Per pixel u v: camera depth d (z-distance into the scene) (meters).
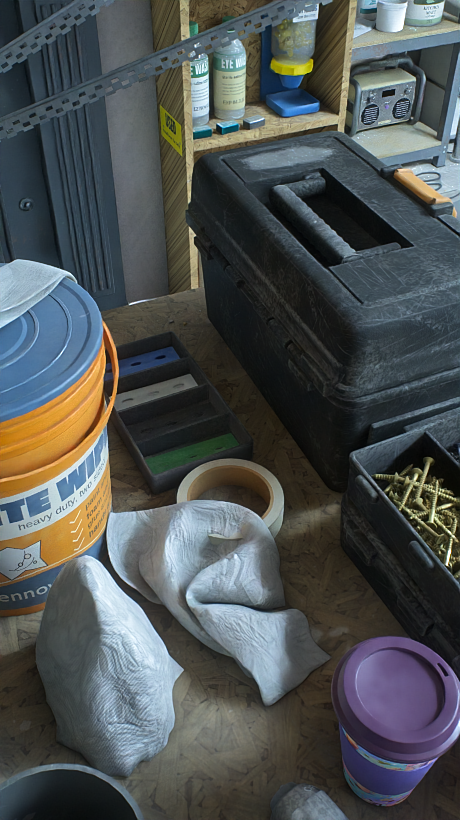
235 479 0.787
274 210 0.829
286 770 0.584
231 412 0.831
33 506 0.592
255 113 1.854
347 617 0.679
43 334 0.583
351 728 0.495
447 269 0.695
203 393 0.873
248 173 0.833
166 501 0.776
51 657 0.574
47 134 1.703
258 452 0.826
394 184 0.816
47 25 1.088
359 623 0.675
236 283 0.808
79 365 0.554
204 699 0.624
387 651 0.527
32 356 0.564
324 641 0.662
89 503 0.645
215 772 0.583
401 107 2.991
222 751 0.594
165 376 0.904
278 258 0.726
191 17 1.726
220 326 0.957
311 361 0.695
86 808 0.490
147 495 0.782
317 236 0.748
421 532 0.645
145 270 2.093
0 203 1.789
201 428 0.829
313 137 0.898
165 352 0.929
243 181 0.822
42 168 1.785
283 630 0.639
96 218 1.866
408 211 0.772
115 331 0.983
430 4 2.648
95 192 1.822
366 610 0.684
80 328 0.588
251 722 0.610
